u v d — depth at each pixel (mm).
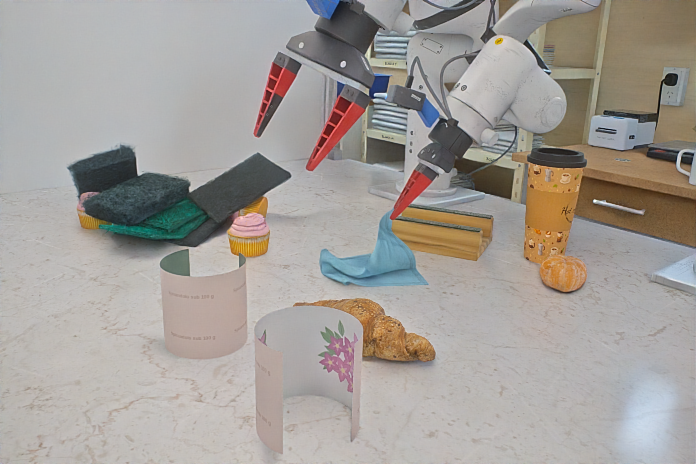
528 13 802
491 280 806
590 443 477
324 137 545
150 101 1296
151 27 1258
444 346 624
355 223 1040
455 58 805
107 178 970
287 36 1471
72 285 744
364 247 919
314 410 508
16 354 580
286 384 520
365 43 547
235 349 599
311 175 1401
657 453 467
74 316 663
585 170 1619
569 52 2306
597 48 2189
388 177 1407
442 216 969
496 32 832
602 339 650
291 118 1538
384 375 566
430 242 903
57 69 1164
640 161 1735
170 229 904
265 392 448
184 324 573
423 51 1125
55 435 464
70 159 1221
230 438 469
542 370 584
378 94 2638
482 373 575
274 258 860
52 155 1197
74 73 1185
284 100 1511
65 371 554
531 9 790
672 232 1489
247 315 680
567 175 822
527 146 2040
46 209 1062
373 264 781
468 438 478
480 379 564
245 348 607
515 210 1158
